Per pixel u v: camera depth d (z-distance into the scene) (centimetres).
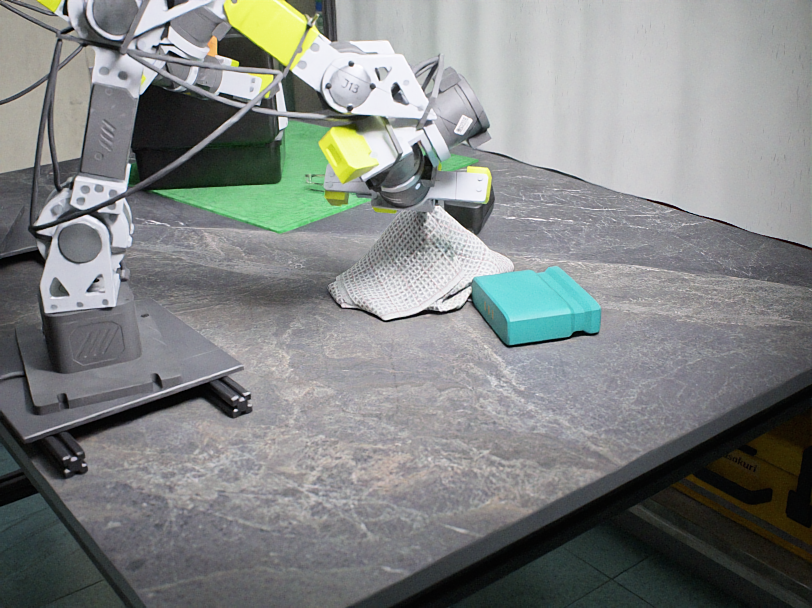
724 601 177.6
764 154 125.9
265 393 94.8
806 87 119.4
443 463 83.1
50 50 264.4
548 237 130.5
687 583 182.3
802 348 100.1
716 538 172.4
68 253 87.9
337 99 86.9
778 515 170.7
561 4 147.3
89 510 78.4
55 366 91.8
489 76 163.5
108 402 88.6
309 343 104.2
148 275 122.5
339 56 86.7
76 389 89.0
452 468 82.4
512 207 141.8
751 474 173.0
